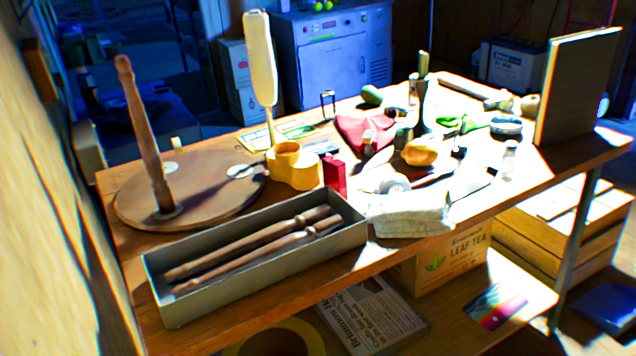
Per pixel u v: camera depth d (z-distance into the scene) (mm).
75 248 928
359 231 920
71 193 1223
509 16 3626
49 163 1000
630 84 2992
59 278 659
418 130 1331
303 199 1016
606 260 1890
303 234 926
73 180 1411
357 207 1032
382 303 1579
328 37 3259
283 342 1402
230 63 3171
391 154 1262
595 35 1128
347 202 974
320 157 1266
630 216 2213
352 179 1164
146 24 6822
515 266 1729
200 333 775
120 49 5286
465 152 1218
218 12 3364
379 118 1430
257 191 1111
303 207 1026
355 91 3568
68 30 5633
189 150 1367
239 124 3461
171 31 6309
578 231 1409
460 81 1704
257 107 3386
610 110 3175
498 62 3577
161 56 5248
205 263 886
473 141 1294
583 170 1175
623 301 1770
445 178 1141
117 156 1852
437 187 1106
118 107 2160
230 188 1125
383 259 909
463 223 998
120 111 2064
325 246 888
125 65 867
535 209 1738
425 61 1231
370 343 1440
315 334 1338
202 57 4060
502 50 3508
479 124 1362
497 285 1652
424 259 1550
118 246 994
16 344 383
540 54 3316
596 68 1185
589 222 1651
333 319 1530
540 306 1558
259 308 814
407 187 1038
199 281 841
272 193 1134
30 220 607
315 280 864
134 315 1884
